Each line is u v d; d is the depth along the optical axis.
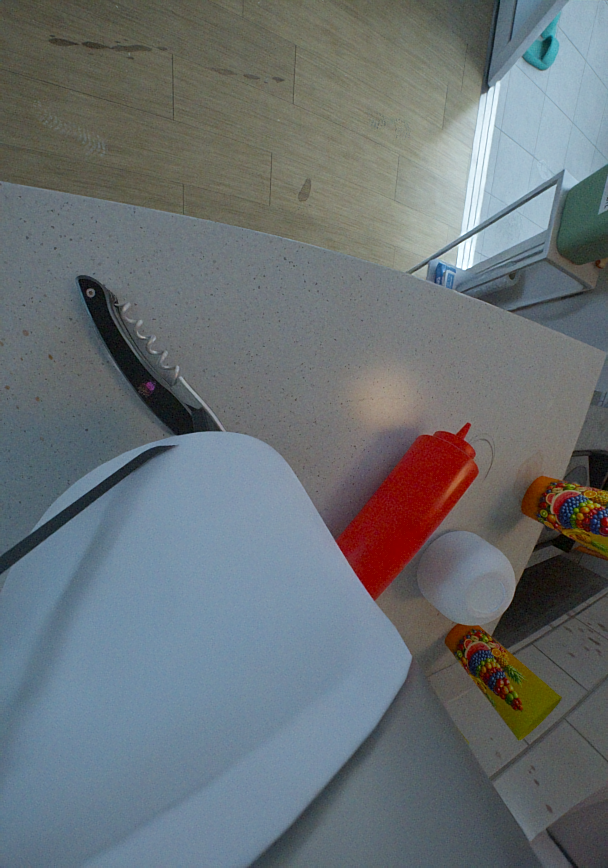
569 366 0.244
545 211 1.142
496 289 0.806
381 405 0.179
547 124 0.994
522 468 0.269
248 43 0.616
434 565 0.226
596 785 0.239
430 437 0.166
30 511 0.125
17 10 0.462
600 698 0.329
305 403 0.160
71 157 0.584
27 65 0.498
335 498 0.190
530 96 0.926
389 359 0.170
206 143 0.670
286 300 0.137
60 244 0.097
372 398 0.175
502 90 0.882
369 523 0.165
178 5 0.545
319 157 0.775
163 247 0.111
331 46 0.676
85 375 0.117
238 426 0.151
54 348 0.109
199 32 0.577
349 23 0.668
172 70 0.588
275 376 0.149
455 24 0.753
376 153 0.823
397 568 0.157
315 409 0.164
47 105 0.534
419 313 0.166
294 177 0.773
